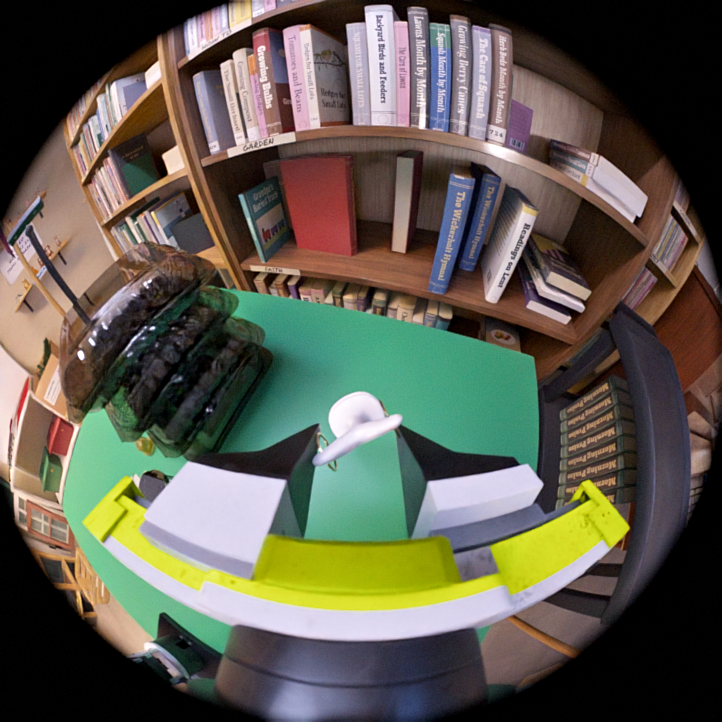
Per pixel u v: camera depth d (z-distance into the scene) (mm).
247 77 143
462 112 158
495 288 384
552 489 385
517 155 165
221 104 207
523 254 424
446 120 177
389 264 485
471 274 463
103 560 134
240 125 230
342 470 296
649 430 120
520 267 457
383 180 496
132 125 179
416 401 346
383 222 608
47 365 482
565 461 398
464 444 302
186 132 214
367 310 588
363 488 281
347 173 340
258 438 325
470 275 461
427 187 474
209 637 112
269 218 471
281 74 153
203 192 362
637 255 143
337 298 575
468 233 403
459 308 782
